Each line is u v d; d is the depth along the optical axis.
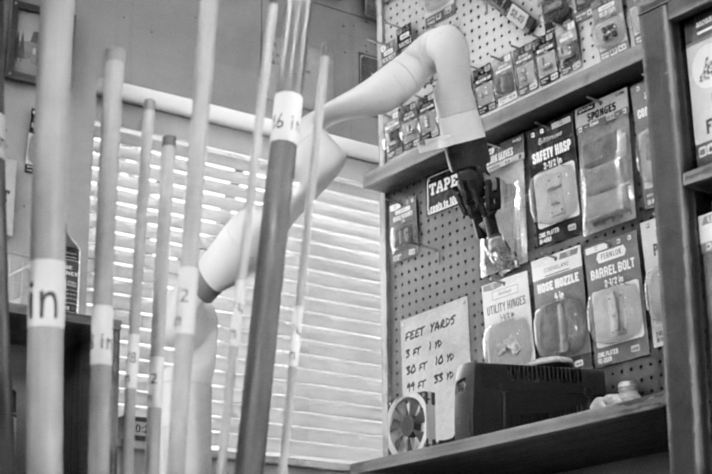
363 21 4.505
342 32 4.443
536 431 2.493
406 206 3.446
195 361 2.620
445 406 3.220
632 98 2.866
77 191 3.770
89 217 3.774
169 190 1.317
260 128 1.029
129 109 4.065
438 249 3.334
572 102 2.990
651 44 2.170
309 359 4.281
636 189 2.847
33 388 0.959
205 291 2.561
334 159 2.418
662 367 2.715
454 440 2.823
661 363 2.718
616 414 2.344
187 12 4.114
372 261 4.501
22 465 3.495
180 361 0.978
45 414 0.954
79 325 3.380
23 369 3.559
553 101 2.985
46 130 0.993
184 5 4.114
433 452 2.712
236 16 4.215
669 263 2.073
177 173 4.164
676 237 2.069
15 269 3.610
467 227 3.261
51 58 1.004
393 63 2.510
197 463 2.553
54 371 0.963
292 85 1.272
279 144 1.252
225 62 4.153
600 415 2.374
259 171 4.320
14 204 3.650
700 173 2.050
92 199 3.979
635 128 2.853
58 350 0.968
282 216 1.232
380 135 3.581
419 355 3.325
